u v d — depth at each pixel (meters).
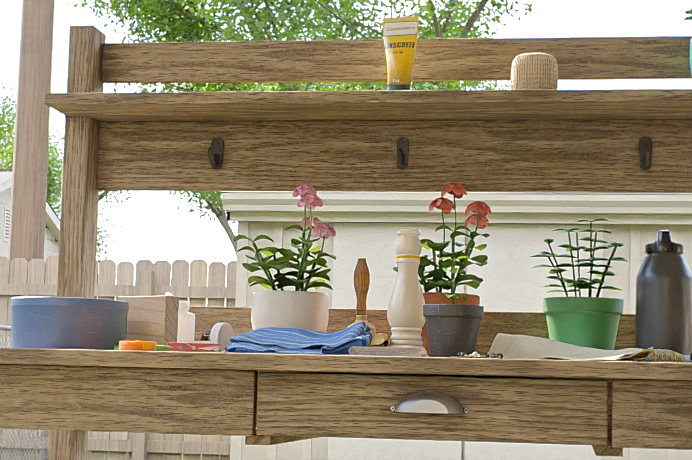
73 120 2.478
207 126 2.490
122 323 2.115
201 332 2.451
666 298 2.137
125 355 1.923
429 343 2.001
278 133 2.469
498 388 1.879
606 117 2.370
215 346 2.182
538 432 1.865
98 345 2.069
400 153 2.380
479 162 2.410
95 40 2.501
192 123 2.495
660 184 2.360
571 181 2.383
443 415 1.886
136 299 2.209
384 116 2.411
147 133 2.505
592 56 2.401
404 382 1.899
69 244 2.454
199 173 2.483
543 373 1.836
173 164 2.492
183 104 2.353
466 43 2.436
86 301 2.062
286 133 2.467
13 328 2.094
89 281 2.480
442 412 1.861
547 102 2.261
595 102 2.252
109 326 2.085
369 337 2.043
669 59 2.381
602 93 2.243
